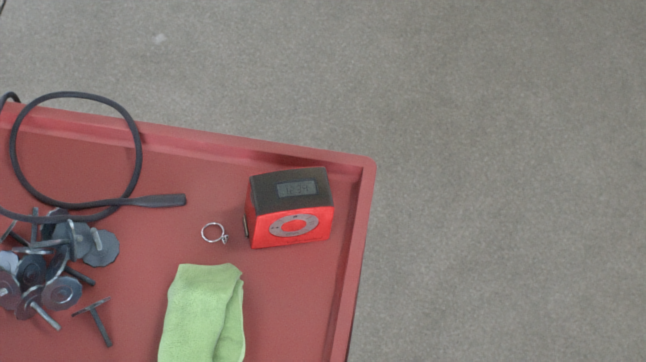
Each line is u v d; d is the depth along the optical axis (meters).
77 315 1.090
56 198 1.145
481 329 1.923
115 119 1.157
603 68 2.144
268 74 2.154
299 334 1.076
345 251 1.110
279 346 1.071
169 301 1.067
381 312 1.942
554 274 1.962
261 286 1.098
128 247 1.119
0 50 2.196
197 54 2.178
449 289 1.956
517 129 2.090
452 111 2.109
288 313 1.085
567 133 2.084
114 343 1.077
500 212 2.017
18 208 1.141
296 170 1.074
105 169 1.158
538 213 2.014
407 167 2.061
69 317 1.089
